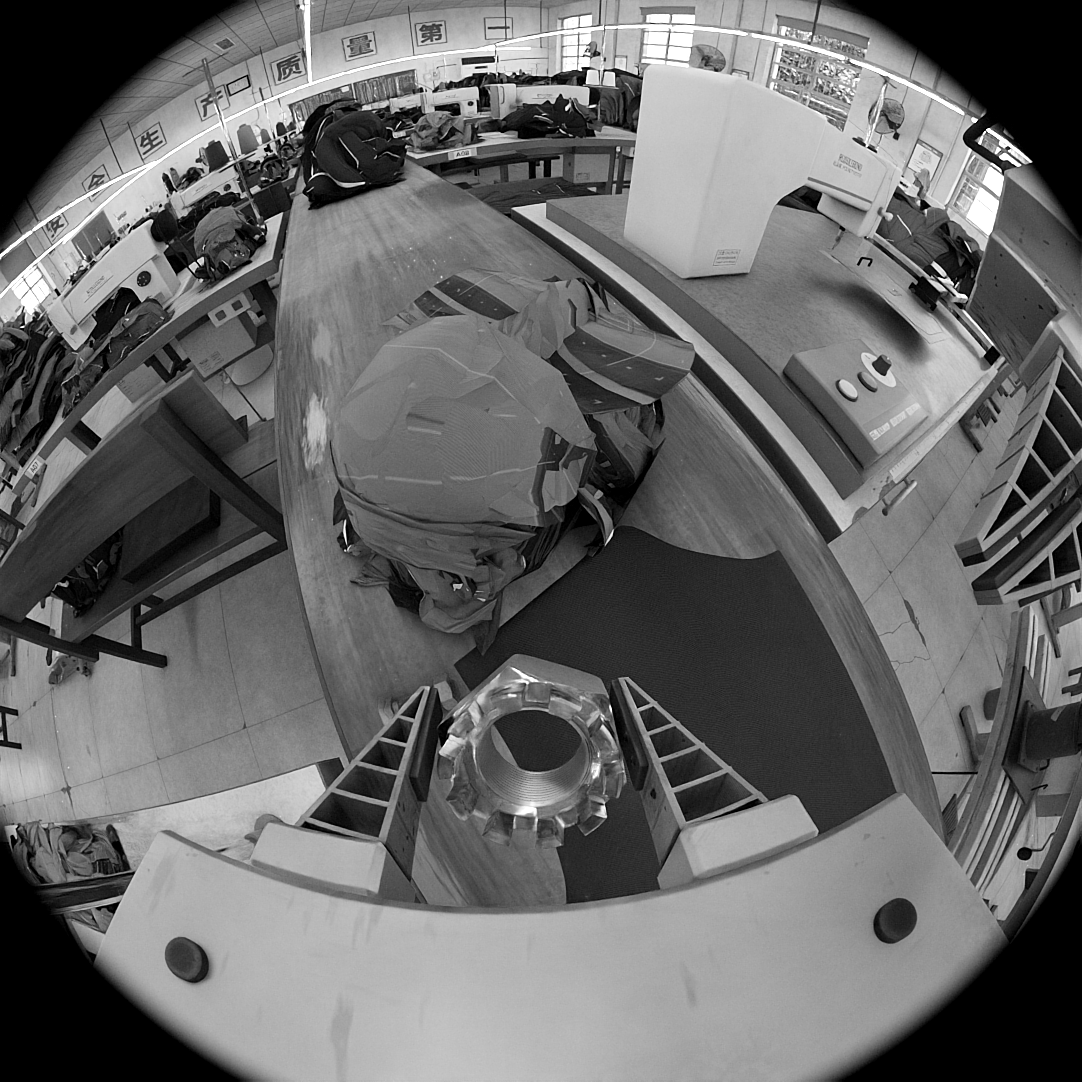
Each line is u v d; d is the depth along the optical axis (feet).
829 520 1.065
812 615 0.923
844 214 1.352
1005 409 5.445
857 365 1.055
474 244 1.720
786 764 0.765
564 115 3.063
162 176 10.929
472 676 0.878
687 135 0.828
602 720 0.275
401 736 0.290
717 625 0.922
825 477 1.112
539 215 1.908
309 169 2.059
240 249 1.855
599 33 12.044
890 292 1.424
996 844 0.373
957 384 1.282
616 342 0.702
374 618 0.932
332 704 0.841
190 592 2.909
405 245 1.766
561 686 0.297
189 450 1.307
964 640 3.080
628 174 9.033
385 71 14.635
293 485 1.095
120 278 1.423
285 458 1.139
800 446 1.162
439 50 14.277
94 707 2.638
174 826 0.619
